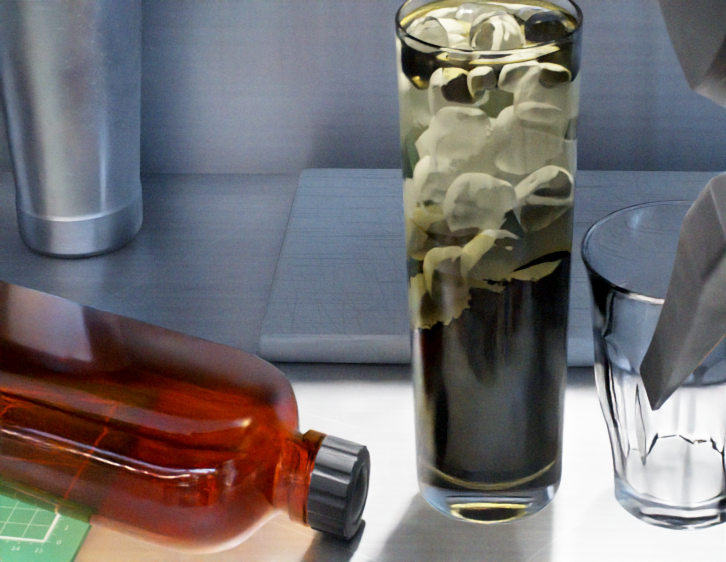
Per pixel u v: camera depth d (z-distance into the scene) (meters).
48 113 1.020
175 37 1.113
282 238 1.064
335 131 1.123
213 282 1.023
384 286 0.985
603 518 0.833
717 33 0.462
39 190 1.039
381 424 0.901
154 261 1.045
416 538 0.824
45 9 0.998
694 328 0.713
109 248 1.053
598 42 1.094
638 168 1.115
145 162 1.139
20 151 1.038
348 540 0.824
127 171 1.050
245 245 1.058
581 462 0.869
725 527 0.824
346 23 1.103
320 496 0.810
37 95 1.017
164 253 1.053
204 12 1.107
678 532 0.822
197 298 1.009
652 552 0.811
